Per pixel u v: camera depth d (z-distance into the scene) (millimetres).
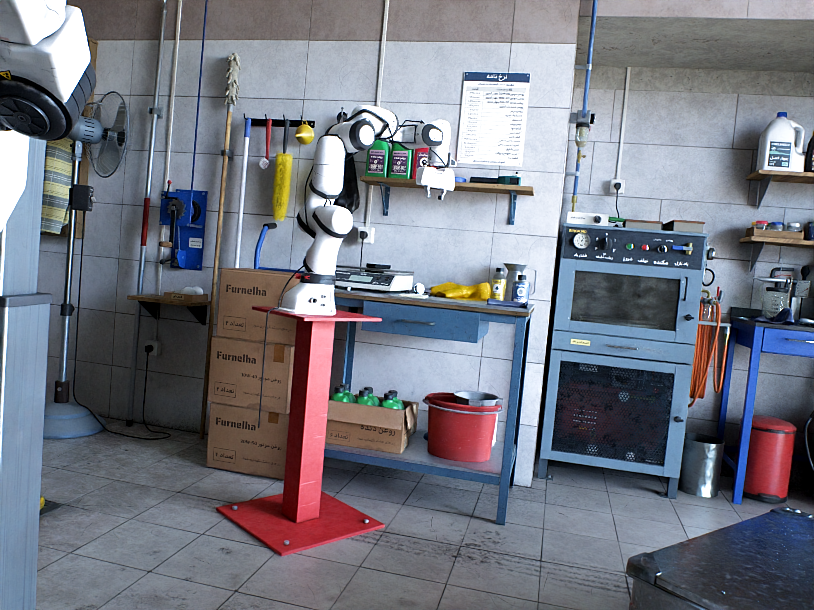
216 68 3294
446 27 3018
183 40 3332
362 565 2088
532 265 2965
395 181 2924
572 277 3070
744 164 3381
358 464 3120
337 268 3180
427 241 3073
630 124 3505
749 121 3368
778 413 3383
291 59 3199
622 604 1977
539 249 2955
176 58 3337
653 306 3418
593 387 3320
